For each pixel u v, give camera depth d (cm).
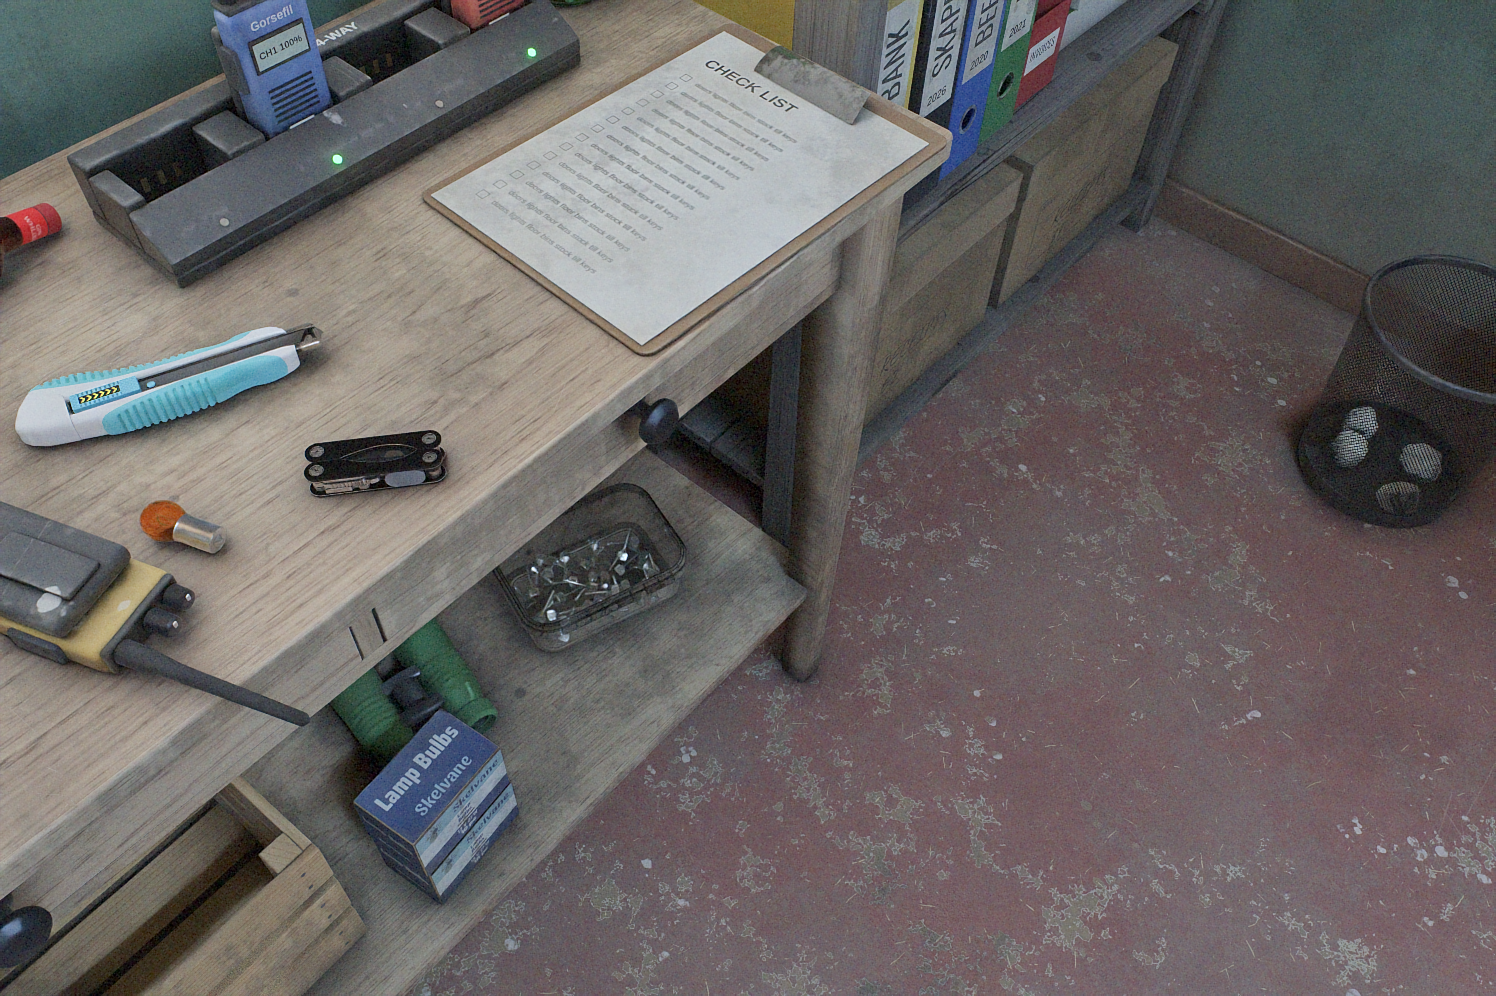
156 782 68.0
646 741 125.6
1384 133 179.6
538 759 123.9
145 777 61.1
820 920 135.1
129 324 78.4
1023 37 138.8
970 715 151.4
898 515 170.2
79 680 62.7
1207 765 148.5
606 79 97.0
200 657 63.8
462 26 92.0
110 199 78.9
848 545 166.7
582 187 87.9
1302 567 167.3
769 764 146.4
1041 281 186.3
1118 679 155.4
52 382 72.5
